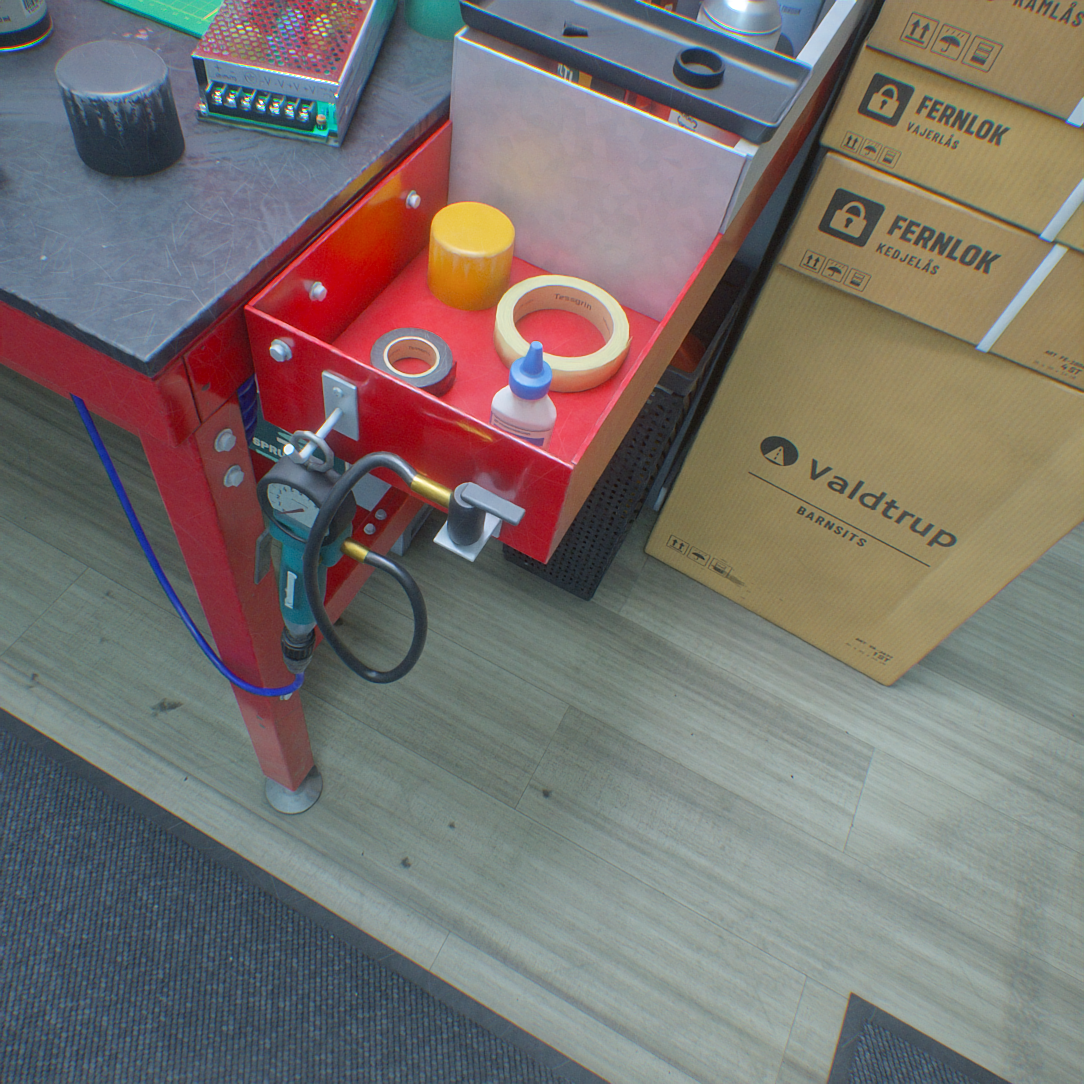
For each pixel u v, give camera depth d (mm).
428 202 683
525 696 1372
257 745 1073
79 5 649
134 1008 1079
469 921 1185
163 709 1292
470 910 1192
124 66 527
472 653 1401
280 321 525
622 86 589
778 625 1490
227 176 563
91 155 543
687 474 1346
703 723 1383
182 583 1406
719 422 1237
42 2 608
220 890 1162
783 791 1338
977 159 820
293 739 1053
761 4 653
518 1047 1109
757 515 1329
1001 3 724
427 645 1399
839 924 1241
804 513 1275
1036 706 1473
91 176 548
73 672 1306
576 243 682
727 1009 1164
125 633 1349
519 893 1212
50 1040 1051
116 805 1204
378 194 605
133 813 1201
